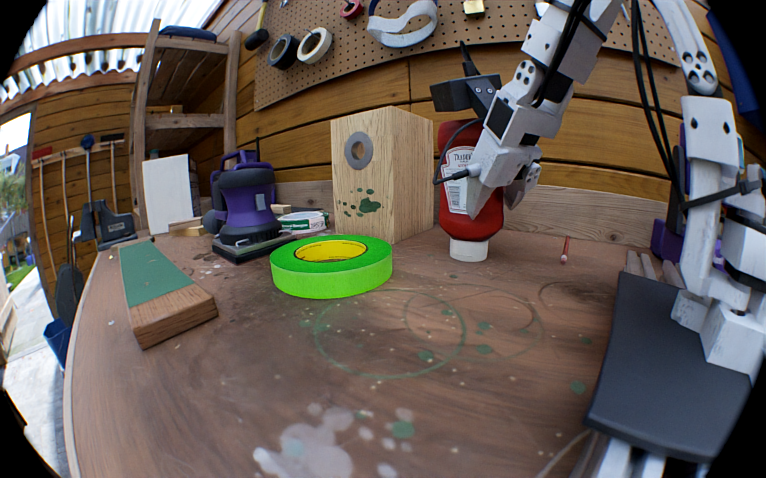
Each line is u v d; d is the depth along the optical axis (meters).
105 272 0.235
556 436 0.066
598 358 0.102
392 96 0.517
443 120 0.471
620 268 0.218
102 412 0.051
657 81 0.186
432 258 0.300
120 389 0.073
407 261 0.293
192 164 0.584
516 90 0.146
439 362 0.129
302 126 0.705
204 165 1.214
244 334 0.152
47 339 0.375
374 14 0.454
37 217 0.590
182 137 1.043
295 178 0.759
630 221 0.289
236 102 0.890
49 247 0.714
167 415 0.073
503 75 0.378
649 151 0.247
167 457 0.051
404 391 0.109
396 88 0.506
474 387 0.107
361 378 0.119
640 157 0.263
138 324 0.112
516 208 0.415
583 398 0.080
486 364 0.122
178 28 0.623
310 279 0.202
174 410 0.078
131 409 0.065
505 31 0.326
